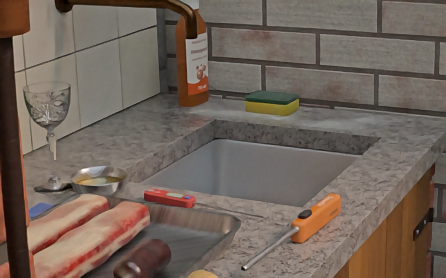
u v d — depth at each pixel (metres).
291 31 1.927
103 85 1.855
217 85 2.041
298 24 1.914
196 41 1.910
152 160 1.647
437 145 1.675
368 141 1.709
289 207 1.373
